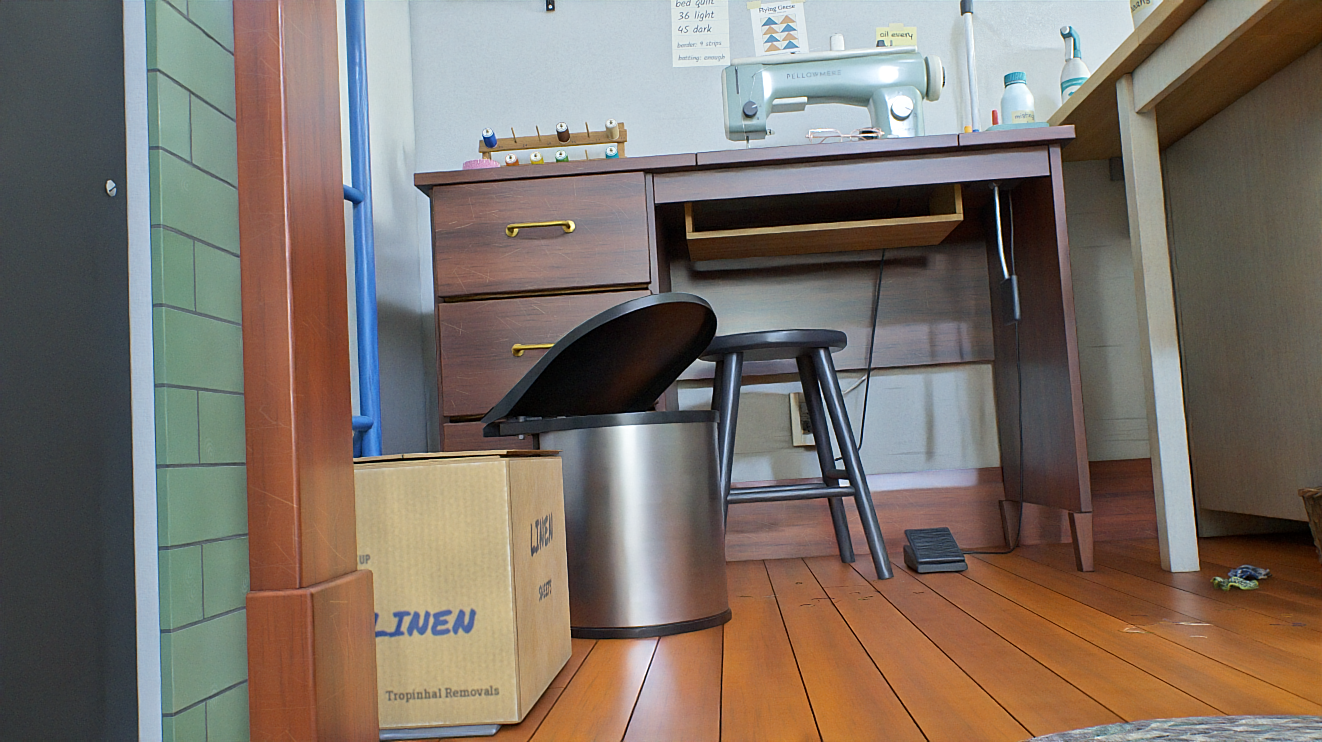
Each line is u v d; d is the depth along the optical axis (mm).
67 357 595
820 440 2166
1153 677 1033
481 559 993
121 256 667
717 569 1516
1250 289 2002
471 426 1876
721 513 1555
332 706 785
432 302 2463
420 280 2466
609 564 1451
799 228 2009
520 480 1048
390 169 2289
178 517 676
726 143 2455
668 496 1465
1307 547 1989
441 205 1908
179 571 673
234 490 755
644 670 1216
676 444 1479
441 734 964
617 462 1458
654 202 1916
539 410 1649
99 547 624
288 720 754
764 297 2380
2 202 549
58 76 604
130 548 656
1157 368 1780
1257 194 1954
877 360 2357
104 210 652
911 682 1075
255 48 800
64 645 577
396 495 1002
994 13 2446
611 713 1020
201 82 745
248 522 774
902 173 1896
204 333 726
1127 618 1362
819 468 2391
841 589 1797
